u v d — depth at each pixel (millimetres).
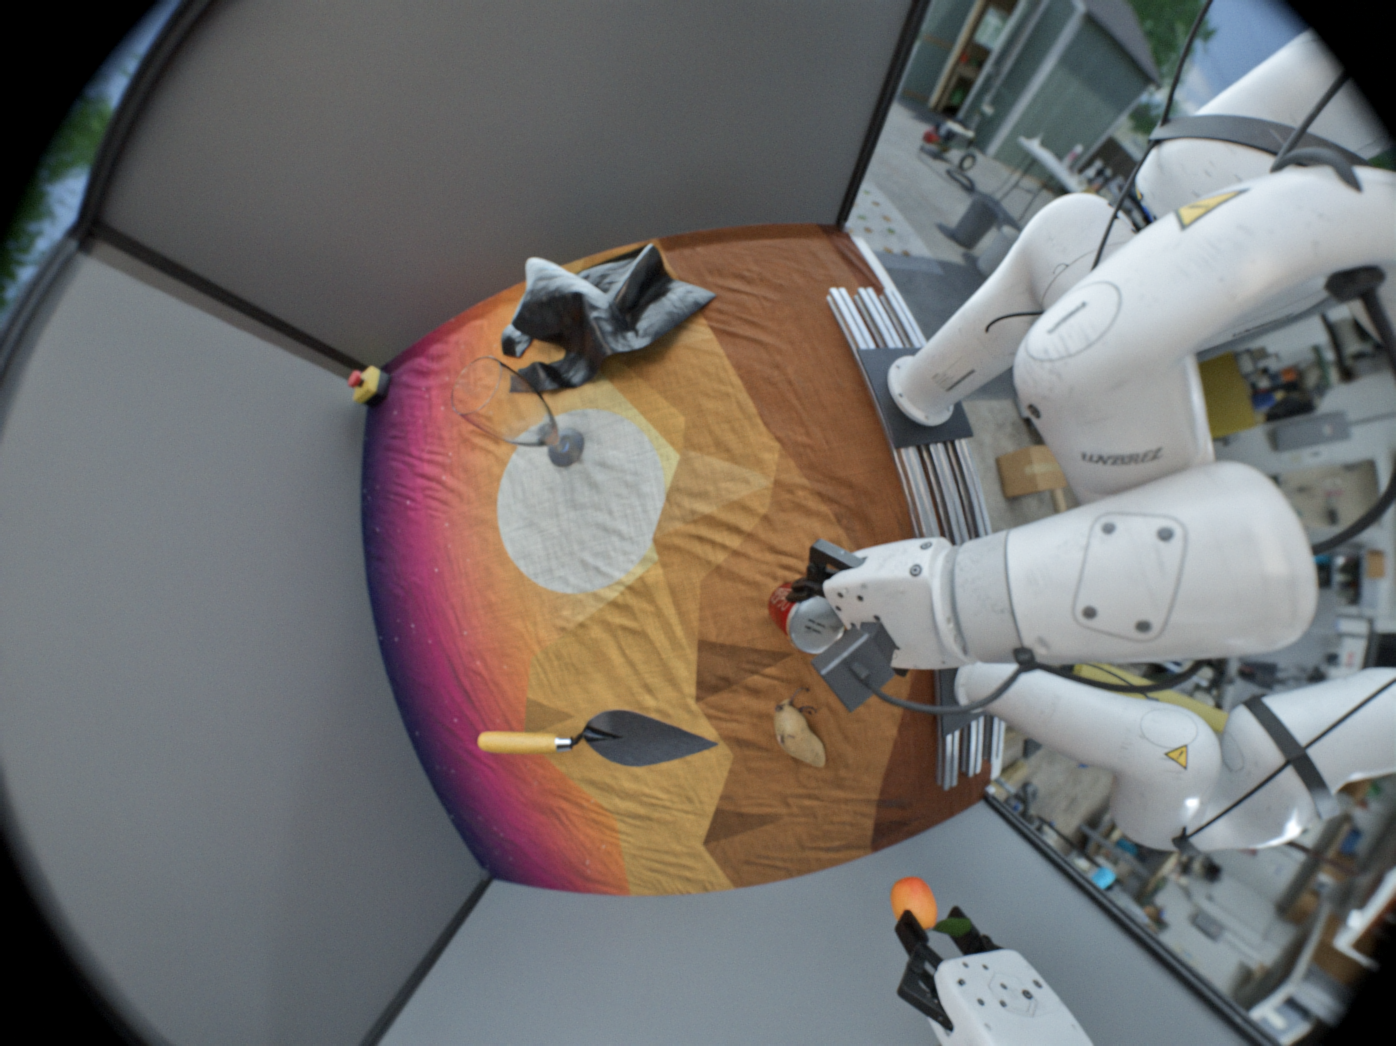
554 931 259
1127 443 52
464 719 371
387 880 174
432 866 262
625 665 378
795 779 372
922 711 101
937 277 1324
